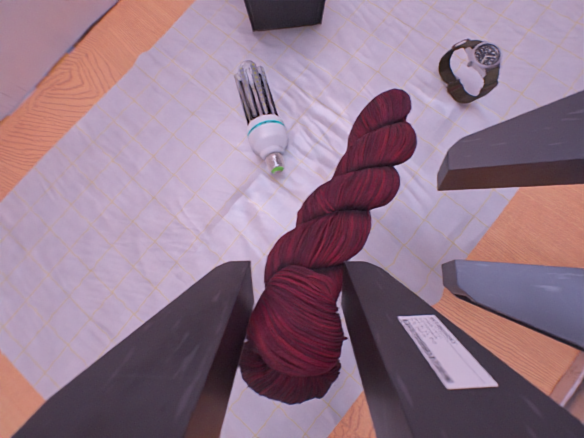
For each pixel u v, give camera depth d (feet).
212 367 0.178
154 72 1.246
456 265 0.272
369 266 0.304
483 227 1.049
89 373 0.172
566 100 0.271
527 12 1.166
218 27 1.266
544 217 1.041
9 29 1.103
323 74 1.193
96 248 1.150
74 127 1.242
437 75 1.154
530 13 1.164
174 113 1.217
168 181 1.171
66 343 1.100
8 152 1.250
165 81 1.240
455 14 1.189
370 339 0.206
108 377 0.168
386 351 0.183
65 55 2.822
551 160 0.261
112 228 1.158
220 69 1.233
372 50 1.192
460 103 1.120
